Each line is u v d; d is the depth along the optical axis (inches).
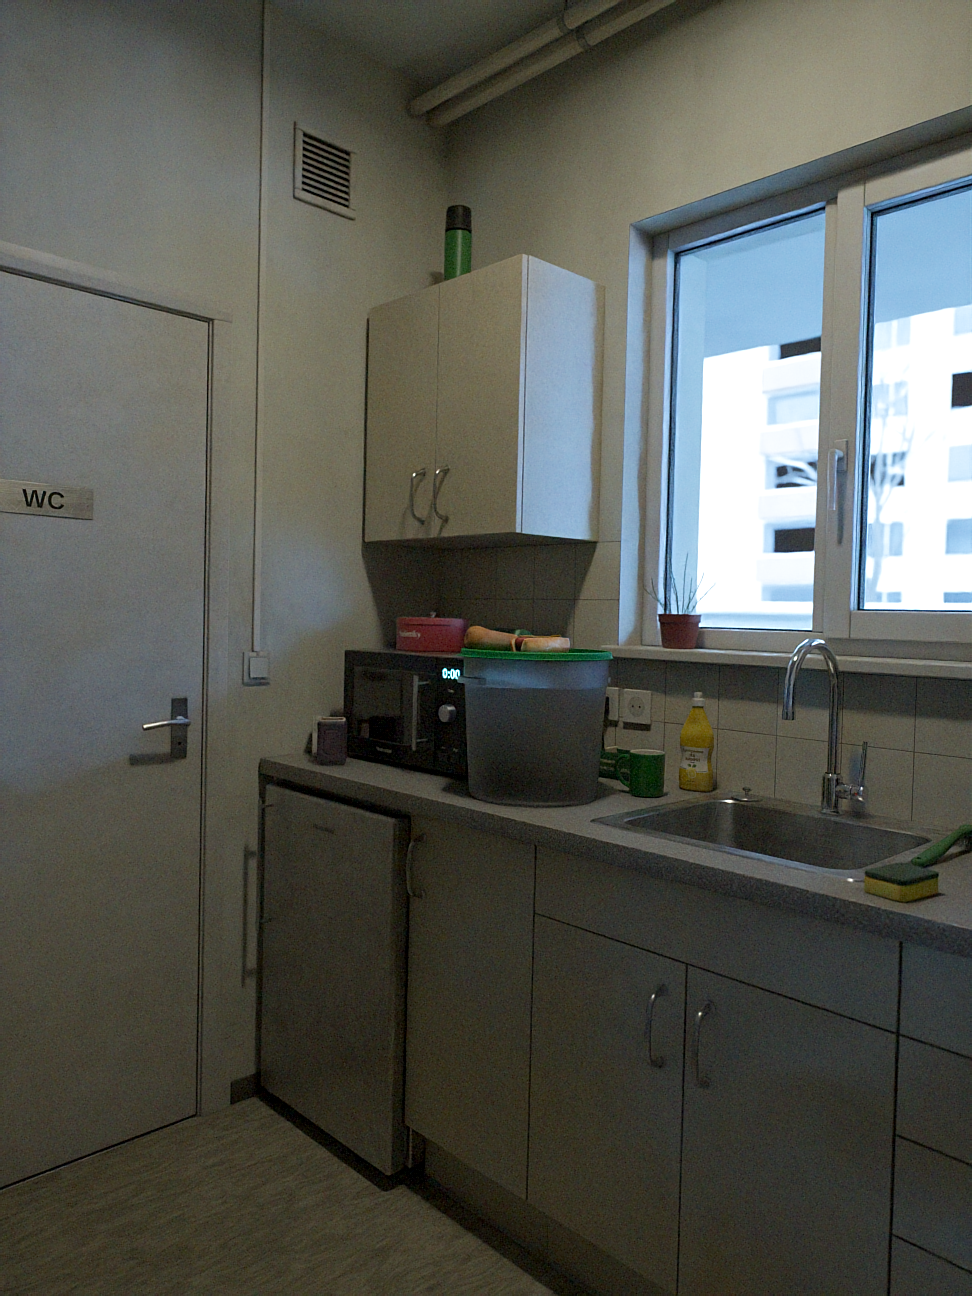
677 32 90.07
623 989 66.18
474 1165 77.16
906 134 75.55
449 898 79.31
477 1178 80.62
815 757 80.19
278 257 97.99
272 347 97.88
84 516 85.15
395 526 101.50
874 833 71.62
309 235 100.49
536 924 72.15
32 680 82.66
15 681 81.69
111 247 86.01
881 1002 53.12
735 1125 59.81
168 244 89.73
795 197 85.42
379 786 83.67
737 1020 59.70
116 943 88.73
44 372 82.44
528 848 72.74
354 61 103.68
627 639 96.29
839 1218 54.91
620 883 66.35
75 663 85.18
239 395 95.46
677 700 90.20
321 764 94.19
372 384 104.37
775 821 77.47
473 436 92.69
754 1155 58.85
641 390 96.43
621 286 94.93
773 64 82.88
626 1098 66.01
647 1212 64.73
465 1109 77.93
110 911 88.22
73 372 84.15
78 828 85.89
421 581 113.00
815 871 58.12
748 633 88.91
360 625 106.97
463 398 93.72
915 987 51.77
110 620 87.25
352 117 103.76
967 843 65.62
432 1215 80.40
